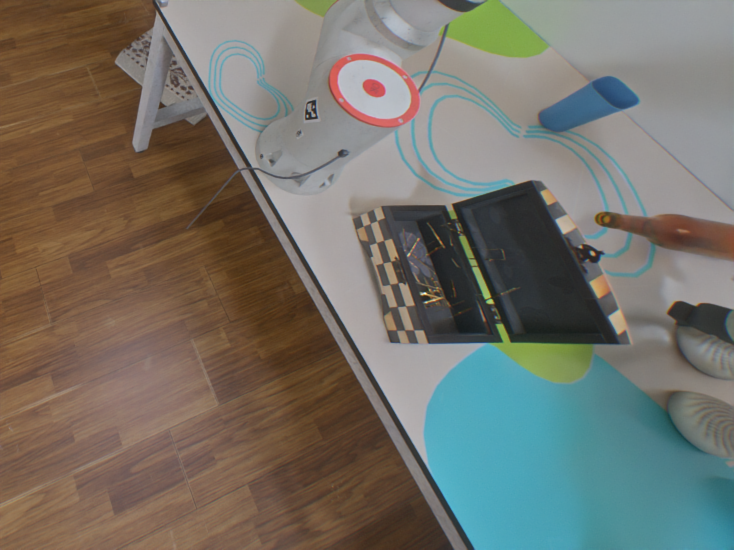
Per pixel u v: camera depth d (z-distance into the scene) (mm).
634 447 506
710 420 490
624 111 742
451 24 833
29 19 1770
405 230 602
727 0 602
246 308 1248
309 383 1160
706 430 490
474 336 491
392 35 505
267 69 764
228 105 724
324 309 613
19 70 1641
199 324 1223
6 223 1349
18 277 1270
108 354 1179
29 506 1017
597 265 438
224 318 1233
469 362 544
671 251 624
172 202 1400
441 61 786
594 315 415
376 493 1050
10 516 1007
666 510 478
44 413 1108
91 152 1480
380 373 535
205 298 1258
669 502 482
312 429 1110
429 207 567
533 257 482
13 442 1076
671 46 666
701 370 541
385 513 1032
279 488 1049
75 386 1139
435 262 575
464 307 530
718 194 668
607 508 477
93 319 1221
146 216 1374
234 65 766
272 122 686
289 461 1075
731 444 478
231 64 767
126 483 1044
